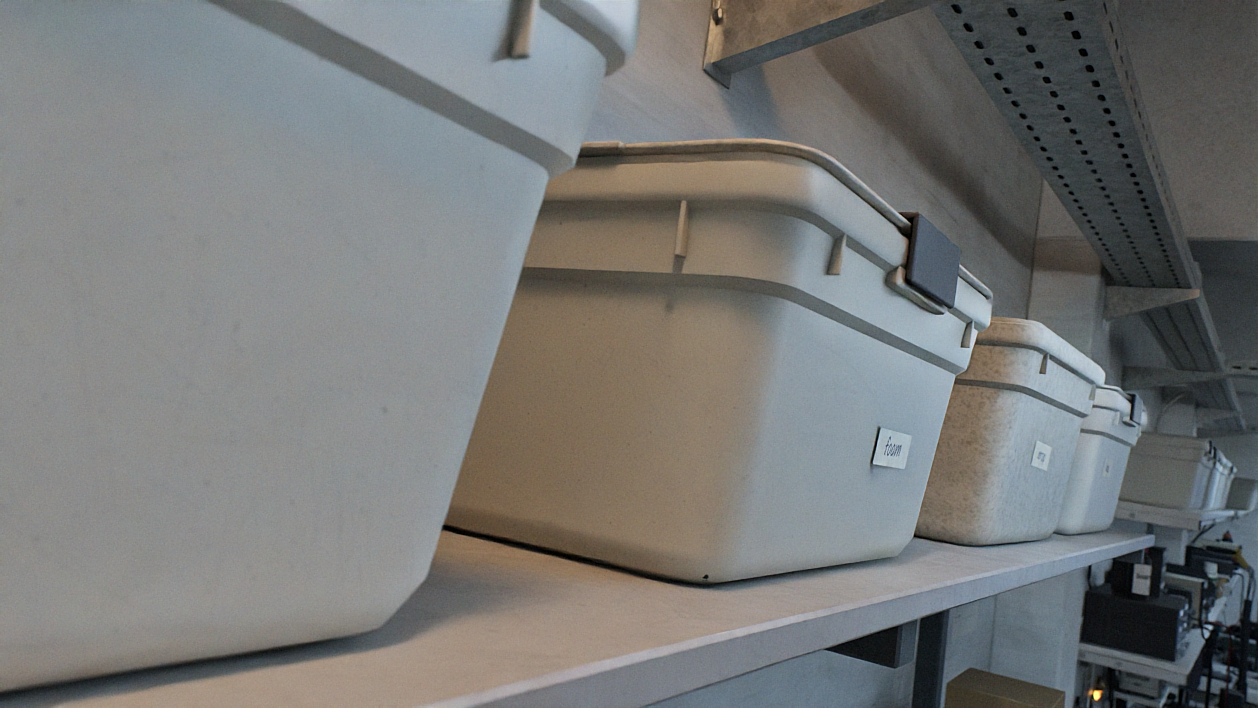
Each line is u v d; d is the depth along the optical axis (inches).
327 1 8.26
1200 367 146.33
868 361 20.82
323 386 9.16
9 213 6.76
